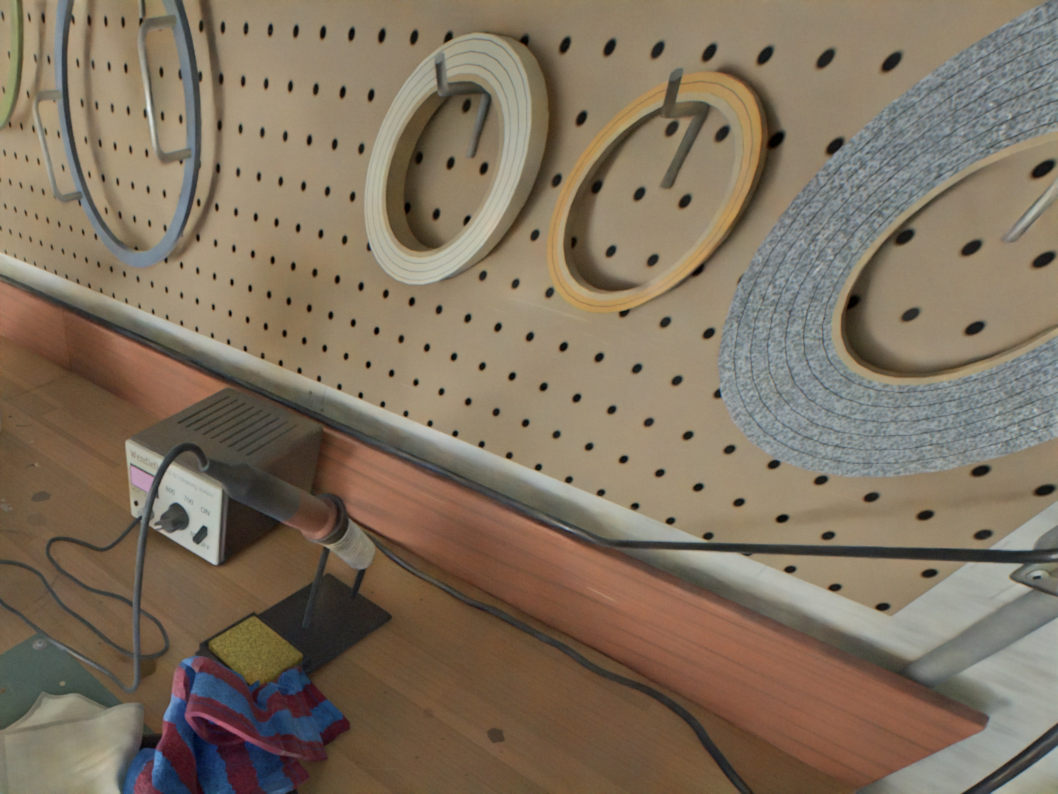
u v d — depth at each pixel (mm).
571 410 397
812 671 360
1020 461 272
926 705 329
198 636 484
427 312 430
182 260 571
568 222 329
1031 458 269
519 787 389
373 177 377
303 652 442
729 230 287
